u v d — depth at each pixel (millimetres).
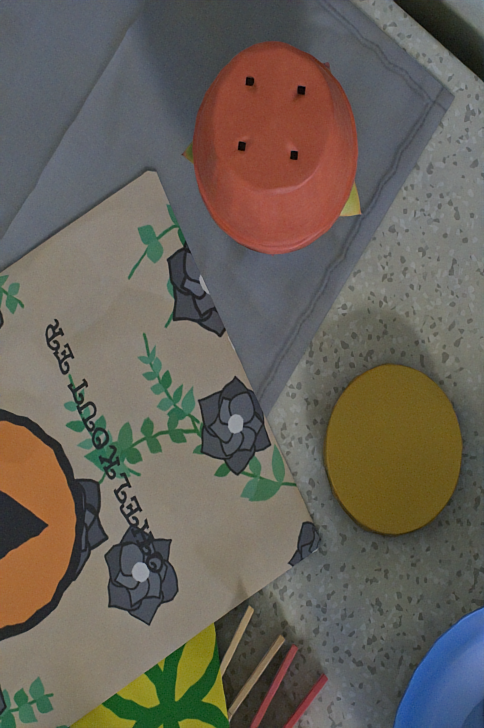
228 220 695
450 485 710
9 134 739
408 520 709
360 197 736
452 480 711
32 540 719
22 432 723
